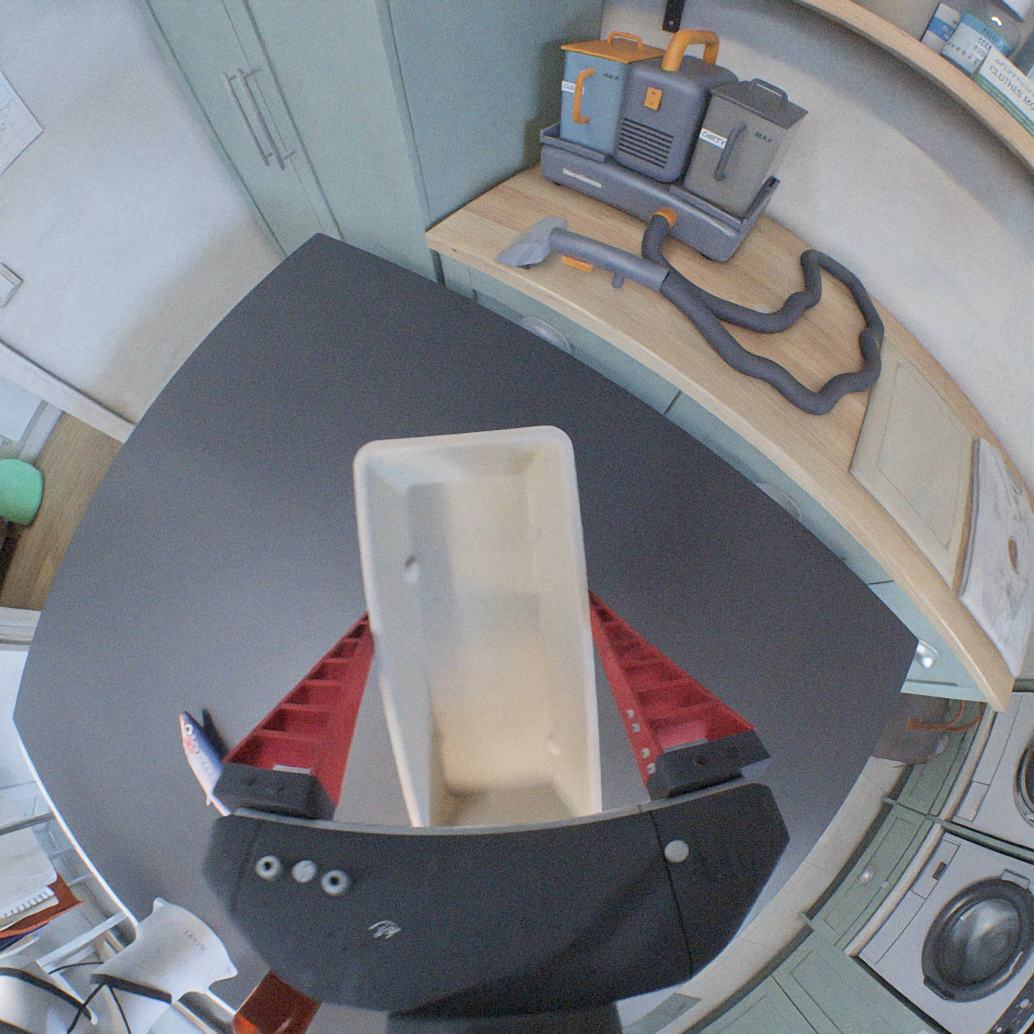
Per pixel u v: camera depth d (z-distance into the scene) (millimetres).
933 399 453
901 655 384
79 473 1448
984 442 419
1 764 531
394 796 368
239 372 503
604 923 53
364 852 69
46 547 1345
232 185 749
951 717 913
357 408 479
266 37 244
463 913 57
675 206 458
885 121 239
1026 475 413
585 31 369
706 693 118
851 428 445
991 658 345
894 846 761
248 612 419
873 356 447
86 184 380
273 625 415
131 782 350
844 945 574
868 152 308
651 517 440
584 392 479
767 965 812
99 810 327
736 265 516
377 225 620
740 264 518
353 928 51
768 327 458
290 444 470
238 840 65
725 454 564
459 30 269
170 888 303
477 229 533
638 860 66
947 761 797
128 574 430
